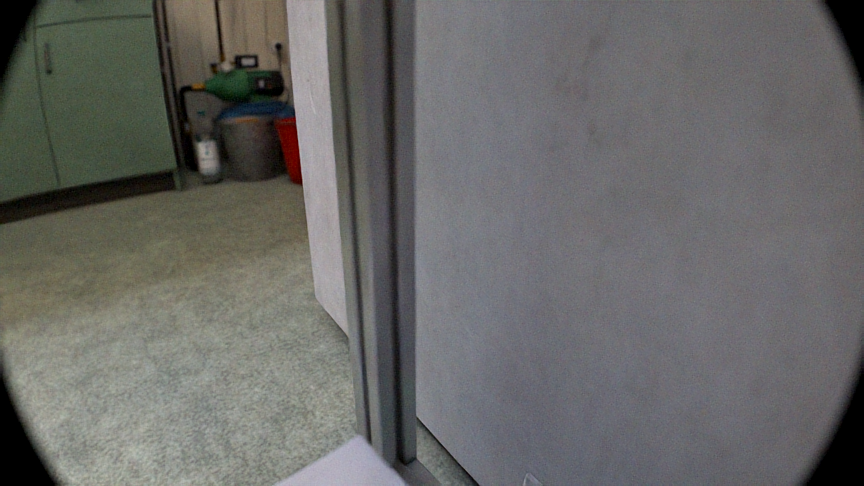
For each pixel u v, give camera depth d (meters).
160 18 1.786
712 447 0.208
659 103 0.199
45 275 0.921
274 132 1.745
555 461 0.321
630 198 0.224
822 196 0.148
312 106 0.588
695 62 0.179
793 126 0.152
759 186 0.169
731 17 0.161
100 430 0.511
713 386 0.203
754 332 0.181
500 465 0.389
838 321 0.148
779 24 0.146
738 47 0.162
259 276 0.961
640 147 0.213
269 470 0.485
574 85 0.237
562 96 0.246
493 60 0.285
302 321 0.794
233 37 2.021
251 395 0.605
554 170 0.263
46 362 0.626
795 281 0.163
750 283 0.180
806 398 0.163
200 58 1.959
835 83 0.133
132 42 1.336
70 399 0.556
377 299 0.273
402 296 0.289
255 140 1.685
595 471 0.286
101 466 0.456
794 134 0.152
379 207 0.251
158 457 0.485
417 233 0.422
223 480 0.465
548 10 0.239
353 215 0.268
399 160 0.251
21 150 1.204
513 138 0.286
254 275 0.965
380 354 0.291
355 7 0.205
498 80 0.285
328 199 0.615
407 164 0.256
